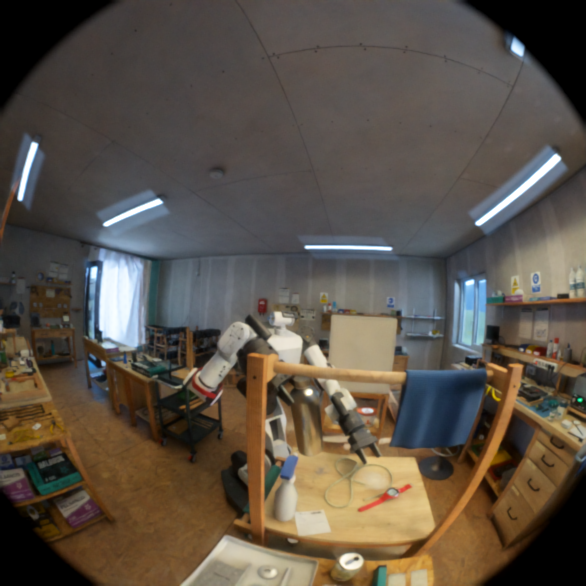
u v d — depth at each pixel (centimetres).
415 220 206.9
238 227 285.3
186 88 62.4
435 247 284.1
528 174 63.5
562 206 49.5
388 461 64.3
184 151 117.0
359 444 60.1
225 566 20.2
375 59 44.1
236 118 91.4
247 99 77.1
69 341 265.4
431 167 112.0
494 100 33.1
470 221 171.8
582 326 38.2
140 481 96.3
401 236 265.4
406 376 34.4
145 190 163.4
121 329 383.8
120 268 378.3
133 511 63.8
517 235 125.6
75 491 42.9
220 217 248.2
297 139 111.1
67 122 45.1
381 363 172.8
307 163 137.1
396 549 29.2
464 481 91.0
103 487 70.0
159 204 198.8
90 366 282.3
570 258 52.1
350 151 117.3
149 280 476.4
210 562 20.9
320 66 54.4
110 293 361.6
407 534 25.9
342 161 129.9
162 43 29.1
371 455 165.8
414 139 90.7
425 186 138.0
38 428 35.8
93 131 66.7
